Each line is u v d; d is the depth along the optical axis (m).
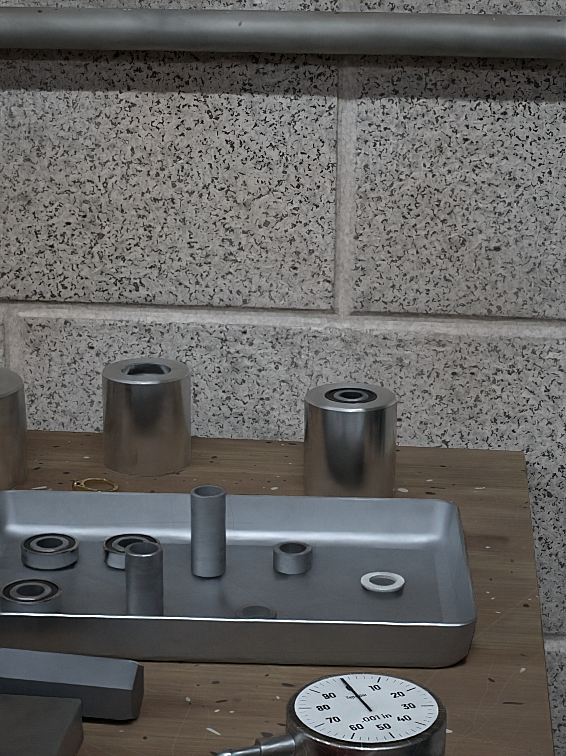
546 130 0.945
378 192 0.965
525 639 0.741
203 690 0.691
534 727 0.663
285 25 0.913
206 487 0.799
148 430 0.932
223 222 0.980
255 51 0.925
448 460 0.971
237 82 0.956
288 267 0.984
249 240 0.981
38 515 0.849
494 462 0.968
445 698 0.686
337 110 0.955
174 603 0.772
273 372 1.004
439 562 0.819
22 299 1.008
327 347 0.995
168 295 0.997
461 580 0.763
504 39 0.901
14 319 1.015
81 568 0.810
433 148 0.955
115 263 0.995
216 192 0.975
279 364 1.002
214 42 0.921
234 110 0.960
